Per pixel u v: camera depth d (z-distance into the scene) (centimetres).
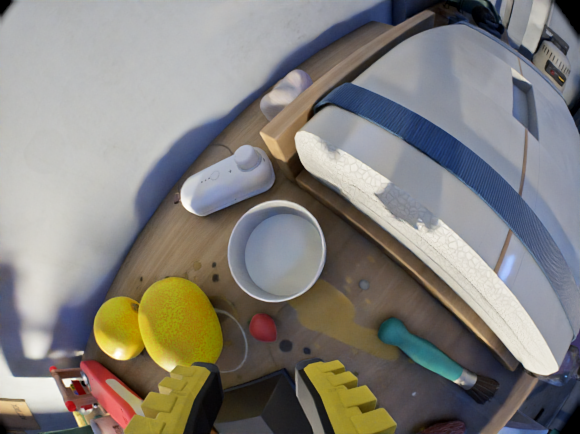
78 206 15.1
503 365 7.4
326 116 10.9
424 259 10.9
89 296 21.5
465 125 8.1
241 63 20.1
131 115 15.1
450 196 7.5
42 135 7.9
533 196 5.4
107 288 24.3
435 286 11.8
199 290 15.8
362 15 24.5
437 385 10.1
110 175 17.0
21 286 9.5
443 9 25.9
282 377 13.8
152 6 8.4
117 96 12.6
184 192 19.4
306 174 17.5
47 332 14.5
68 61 6.2
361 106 10.2
